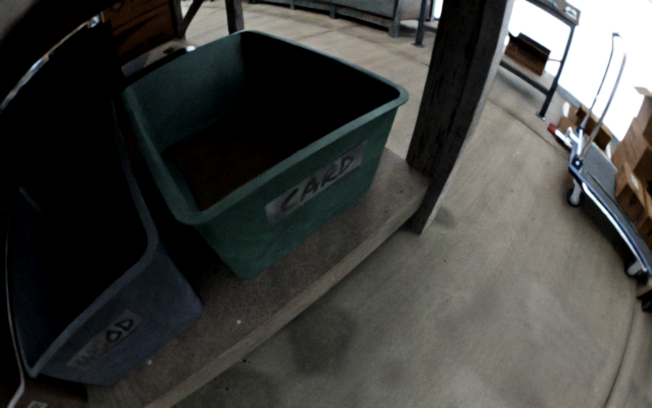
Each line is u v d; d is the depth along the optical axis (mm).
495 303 709
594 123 1093
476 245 821
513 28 1674
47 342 231
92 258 509
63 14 85
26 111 368
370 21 1837
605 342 554
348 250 580
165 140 724
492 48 357
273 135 755
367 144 489
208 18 2377
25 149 439
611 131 1349
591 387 460
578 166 793
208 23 2215
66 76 477
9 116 286
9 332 221
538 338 628
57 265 439
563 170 1072
